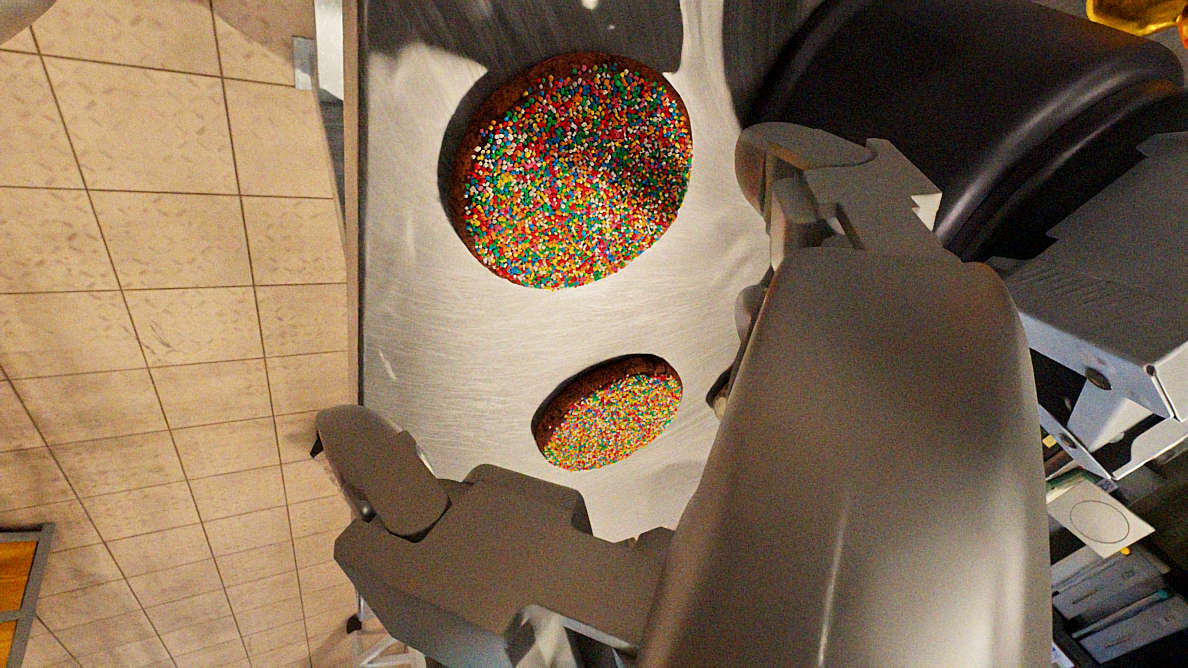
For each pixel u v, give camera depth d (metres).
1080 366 0.128
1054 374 0.187
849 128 0.173
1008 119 0.140
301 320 1.229
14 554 1.261
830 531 0.054
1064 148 0.137
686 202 0.220
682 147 0.185
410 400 0.233
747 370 0.071
